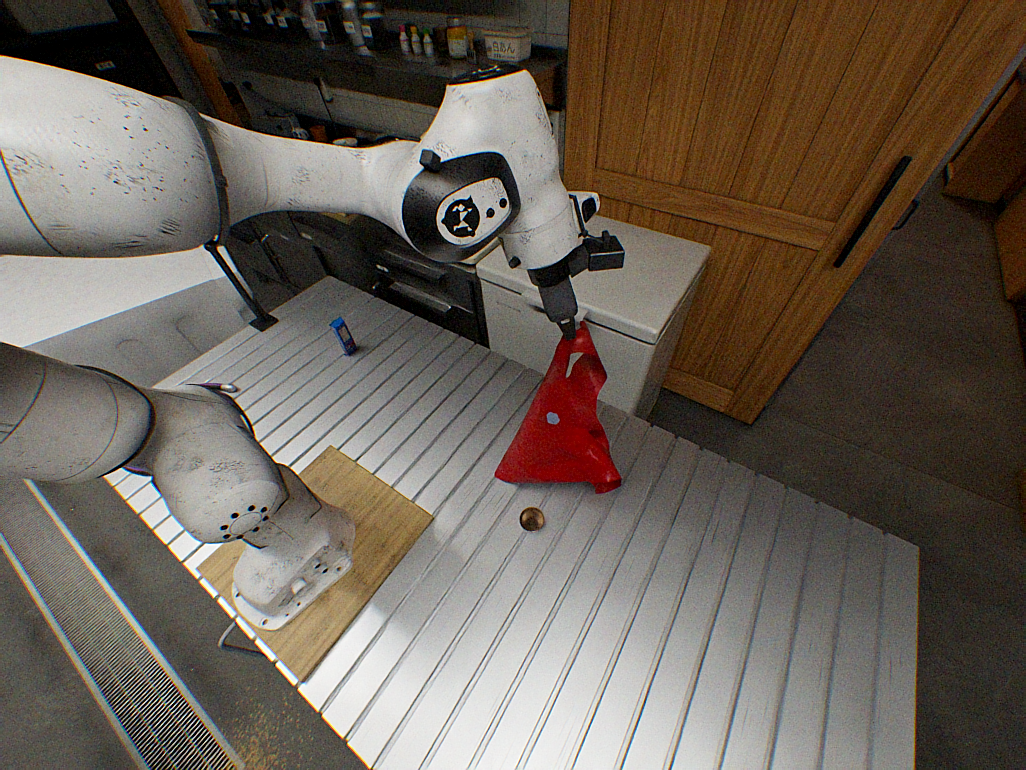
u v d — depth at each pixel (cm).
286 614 68.8
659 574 73.3
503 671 64.6
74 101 21.9
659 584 72.2
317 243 176.6
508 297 125.4
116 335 111.2
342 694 63.3
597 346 117.6
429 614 70.2
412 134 183.3
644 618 68.8
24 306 111.5
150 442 46.9
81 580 147.3
